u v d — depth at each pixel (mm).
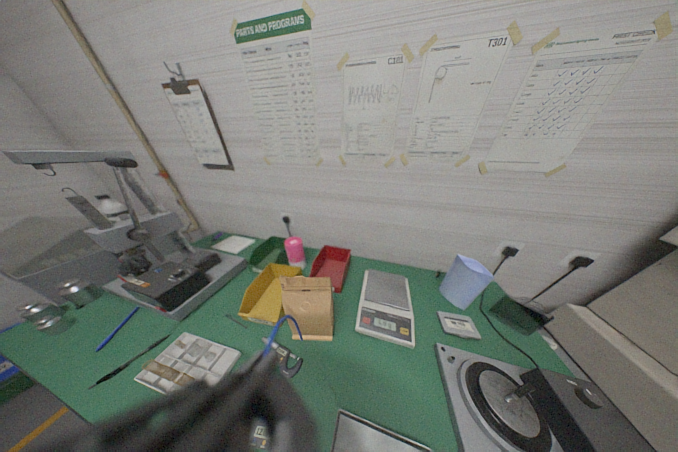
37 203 961
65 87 779
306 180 681
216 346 435
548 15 320
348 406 338
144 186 511
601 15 305
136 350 427
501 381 327
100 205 776
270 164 688
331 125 539
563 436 276
